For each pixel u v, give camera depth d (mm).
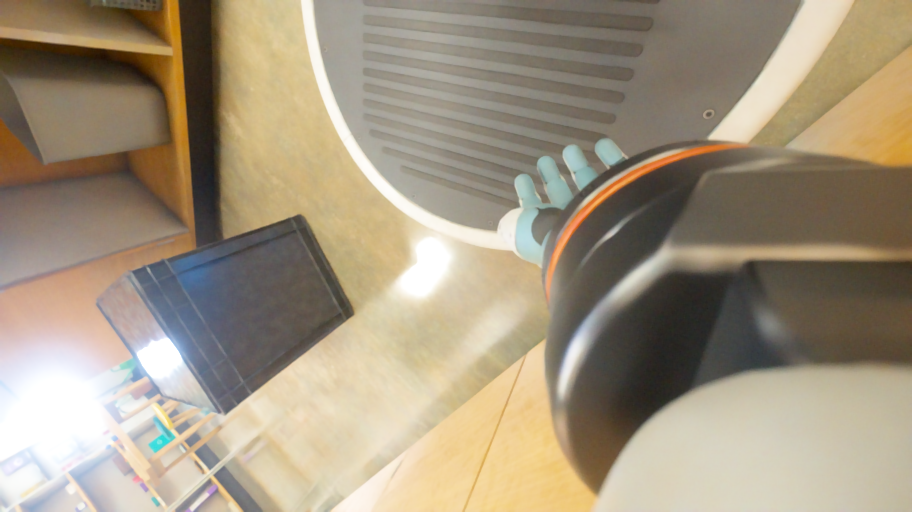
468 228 386
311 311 932
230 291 776
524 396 451
